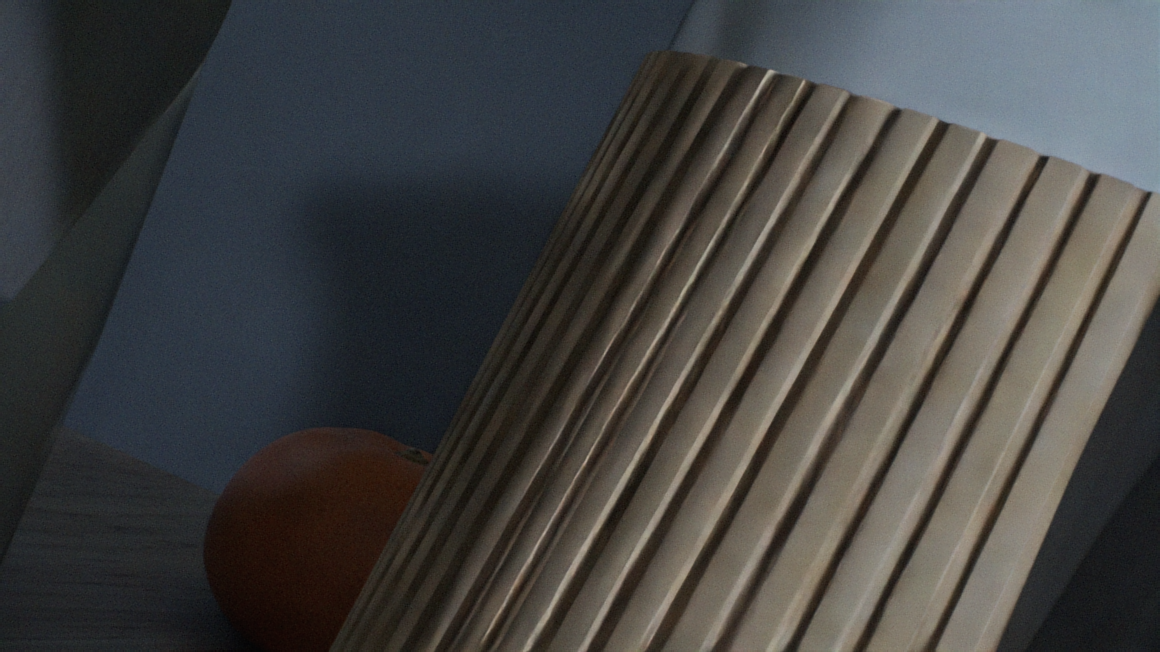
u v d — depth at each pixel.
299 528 0.366
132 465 0.523
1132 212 0.173
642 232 0.190
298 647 0.368
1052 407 0.171
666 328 0.184
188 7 0.067
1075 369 0.171
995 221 0.174
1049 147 0.175
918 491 0.171
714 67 0.193
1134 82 0.175
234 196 0.587
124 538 0.436
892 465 0.172
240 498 0.375
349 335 0.570
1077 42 0.176
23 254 0.064
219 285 0.585
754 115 0.187
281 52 0.587
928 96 0.179
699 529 0.176
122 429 0.591
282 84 0.585
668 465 0.178
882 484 0.172
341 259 0.574
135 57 0.065
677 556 0.176
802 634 0.172
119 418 0.592
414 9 0.574
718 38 0.196
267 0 0.590
